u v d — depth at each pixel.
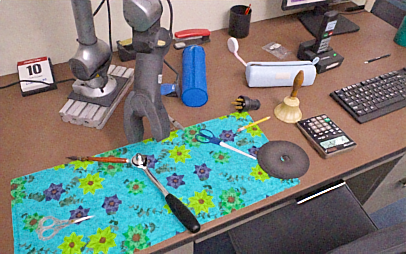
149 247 0.671
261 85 1.023
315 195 0.838
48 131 0.885
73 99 0.915
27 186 0.759
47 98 0.977
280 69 0.999
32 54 1.045
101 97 0.914
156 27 0.722
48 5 0.962
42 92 0.994
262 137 0.886
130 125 0.737
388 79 1.051
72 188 0.759
